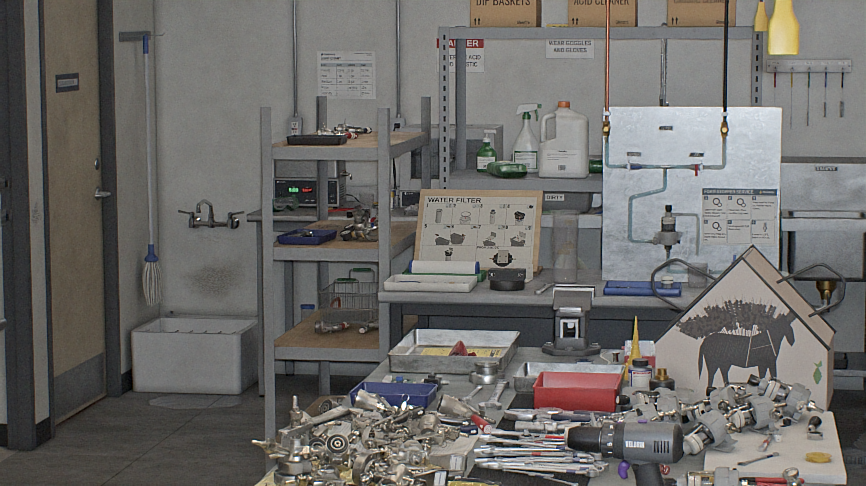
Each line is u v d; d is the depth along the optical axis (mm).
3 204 8009
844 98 9200
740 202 6665
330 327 7099
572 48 9383
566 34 7001
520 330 7098
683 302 6338
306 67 9610
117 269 9170
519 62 9433
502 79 9457
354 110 9596
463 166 7561
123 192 9266
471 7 7162
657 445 3132
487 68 9462
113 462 7883
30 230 8060
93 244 9008
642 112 6684
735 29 6900
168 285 9861
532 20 7131
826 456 3869
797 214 9163
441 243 6990
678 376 4499
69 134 8663
